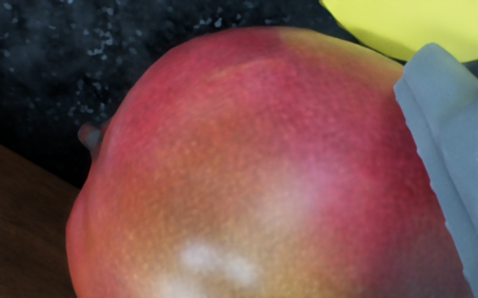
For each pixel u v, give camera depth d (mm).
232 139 100
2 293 245
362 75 108
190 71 113
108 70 277
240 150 99
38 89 282
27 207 287
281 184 96
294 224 95
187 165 100
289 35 115
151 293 101
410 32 152
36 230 281
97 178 116
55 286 268
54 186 309
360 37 152
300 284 95
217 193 97
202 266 96
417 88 87
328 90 104
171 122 106
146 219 101
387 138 101
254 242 95
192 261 97
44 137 300
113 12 258
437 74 85
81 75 278
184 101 108
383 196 97
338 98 103
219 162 99
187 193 99
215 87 107
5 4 252
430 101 82
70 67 275
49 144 303
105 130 128
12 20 257
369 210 96
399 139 101
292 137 99
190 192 99
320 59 109
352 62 110
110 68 276
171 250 98
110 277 107
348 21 149
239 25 265
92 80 280
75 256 121
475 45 154
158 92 113
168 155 102
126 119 115
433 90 83
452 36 153
